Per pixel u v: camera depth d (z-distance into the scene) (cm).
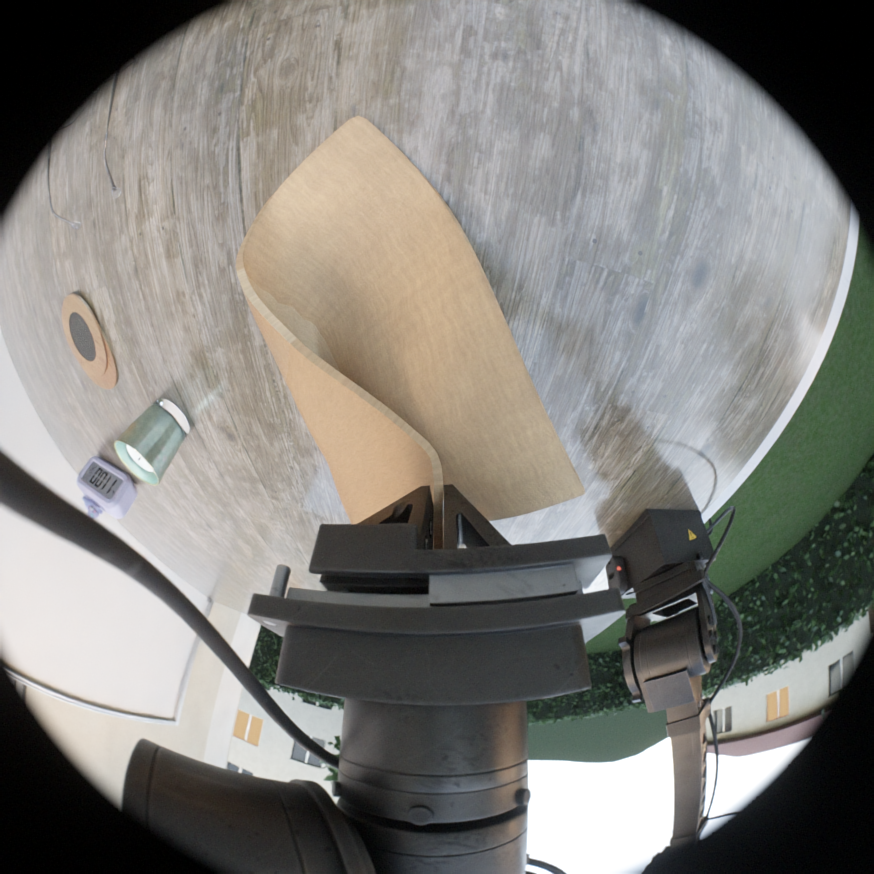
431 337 13.7
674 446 21.9
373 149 10.7
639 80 5.5
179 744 61.8
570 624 6.6
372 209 13.1
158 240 13.7
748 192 7.4
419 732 5.3
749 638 225.9
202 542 51.6
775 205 6.8
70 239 11.0
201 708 88.6
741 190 7.6
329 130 10.2
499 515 14.0
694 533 25.4
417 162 11.5
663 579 23.9
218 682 109.1
